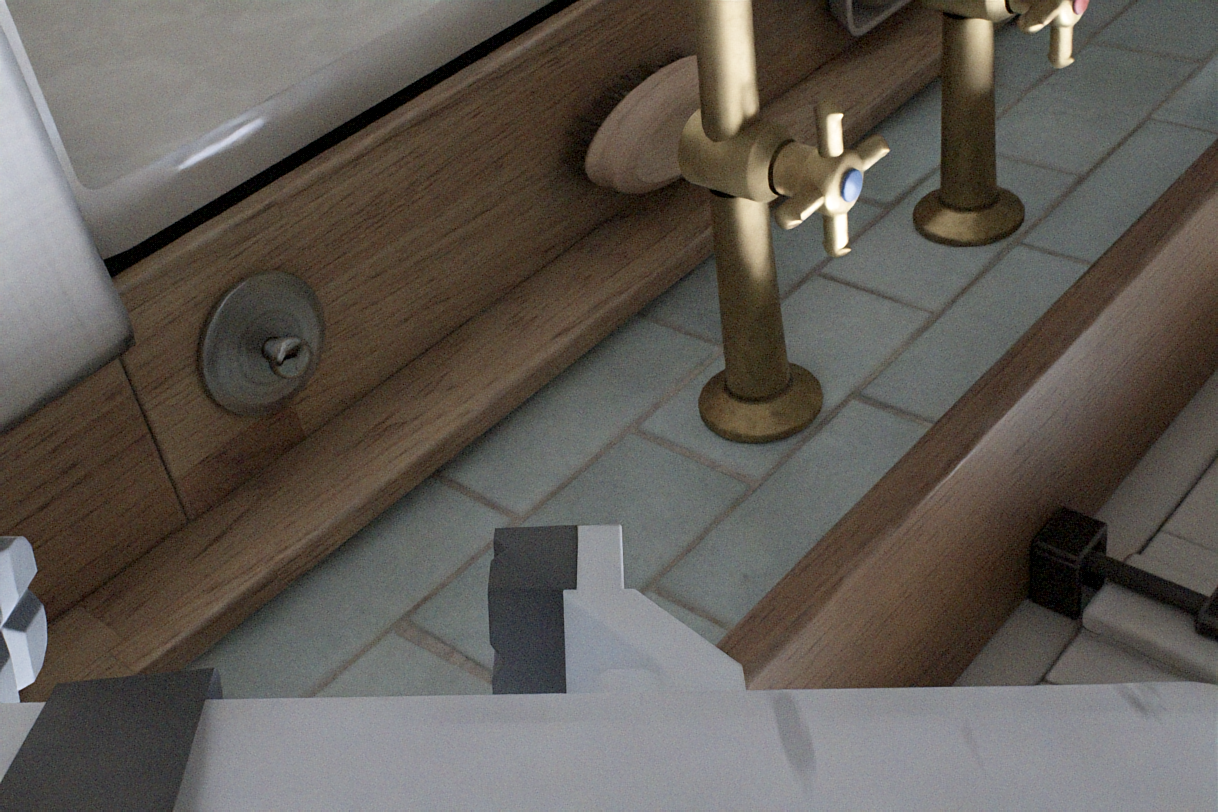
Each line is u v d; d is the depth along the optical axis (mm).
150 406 651
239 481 701
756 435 700
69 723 119
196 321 655
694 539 661
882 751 117
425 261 746
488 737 120
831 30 947
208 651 651
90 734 116
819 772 115
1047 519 726
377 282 727
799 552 642
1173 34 959
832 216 618
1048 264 782
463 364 750
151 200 636
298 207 677
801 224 850
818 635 581
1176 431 822
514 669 163
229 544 668
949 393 711
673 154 787
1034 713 121
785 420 702
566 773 115
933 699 124
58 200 558
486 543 680
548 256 814
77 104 689
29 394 577
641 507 682
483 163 755
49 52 743
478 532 685
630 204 850
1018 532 703
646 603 155
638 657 146
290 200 672
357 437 716
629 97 784
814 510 662
